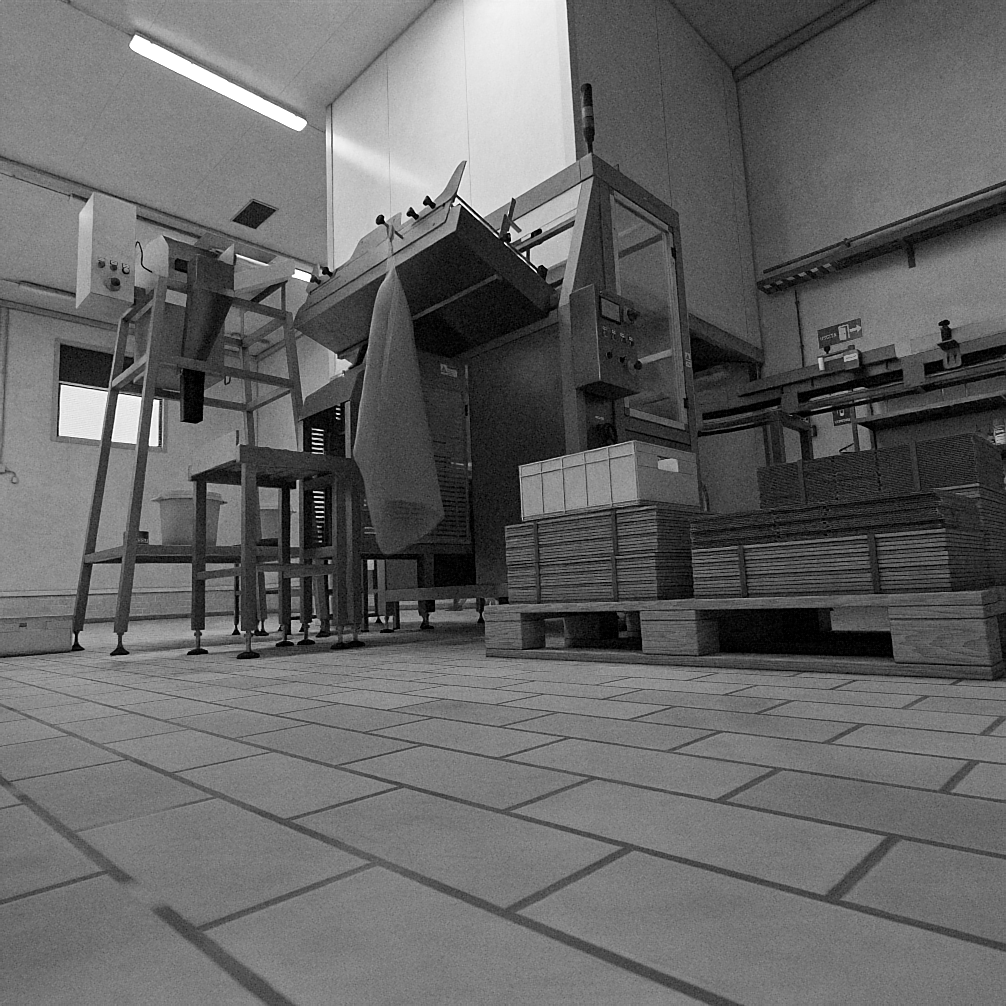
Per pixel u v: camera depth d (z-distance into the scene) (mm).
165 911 403
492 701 1131
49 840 539
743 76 6432
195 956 349
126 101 6511
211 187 7908
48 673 2049
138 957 351
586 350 2691
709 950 333
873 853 440
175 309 3327
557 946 343
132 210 3210
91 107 6568
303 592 2891
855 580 1302
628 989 303
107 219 3126
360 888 422
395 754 780
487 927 366
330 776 695
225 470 2663
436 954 341
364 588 3734
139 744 906
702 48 6037
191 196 8064
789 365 5976
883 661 1245
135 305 3328
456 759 743
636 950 336
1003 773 600
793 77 6109
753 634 1751
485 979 317
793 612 2028
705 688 1165
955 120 5192
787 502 1785
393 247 2807
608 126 4728
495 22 5021
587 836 494
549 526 1853
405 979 320
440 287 2812
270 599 12439
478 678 1448
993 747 690
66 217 8375
